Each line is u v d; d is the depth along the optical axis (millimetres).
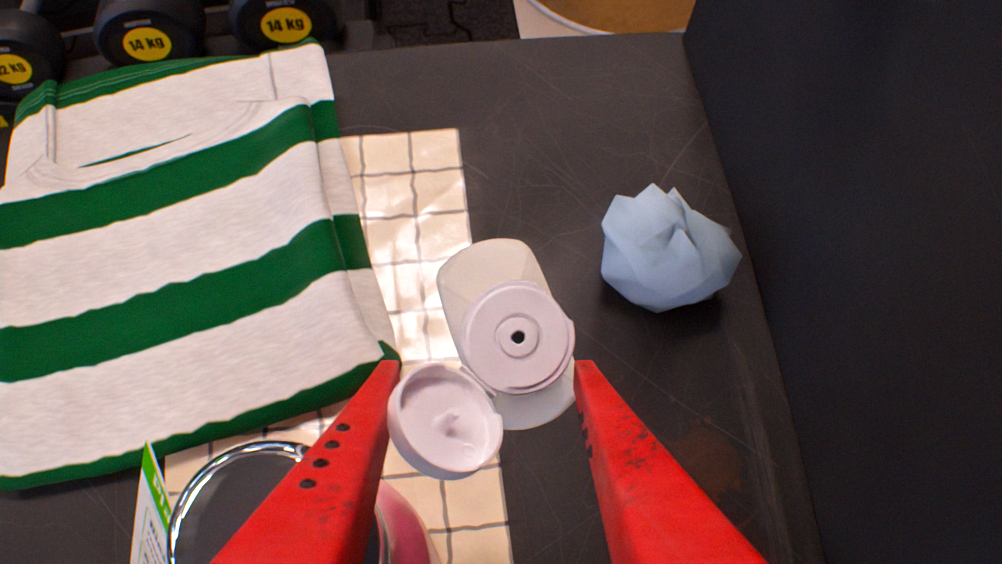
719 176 479
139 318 409
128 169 457
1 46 960
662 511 100
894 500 309
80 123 473
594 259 449
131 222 440
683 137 491
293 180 437
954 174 254
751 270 451
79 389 386
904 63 275
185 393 386
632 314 435
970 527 254
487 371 148
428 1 1760
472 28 1727
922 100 267
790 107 379
